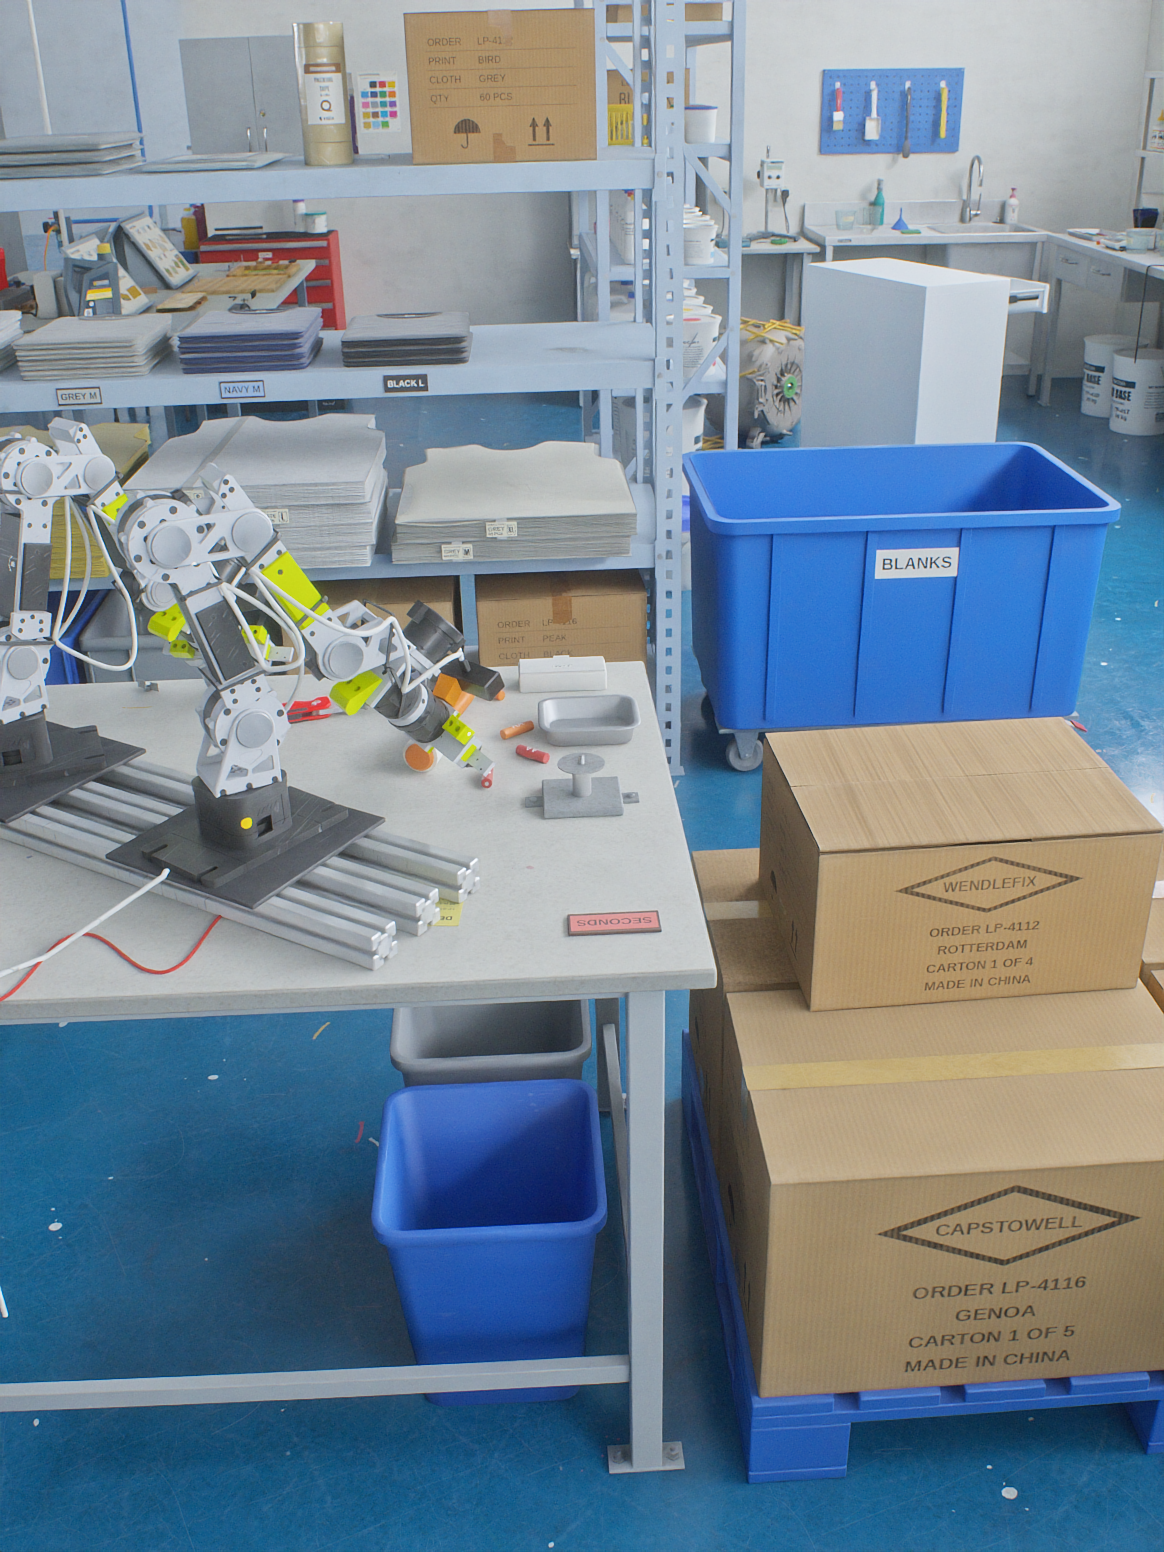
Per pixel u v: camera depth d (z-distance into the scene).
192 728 2.061
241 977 1.492
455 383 3.271
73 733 1.916
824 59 7.543
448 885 1.618
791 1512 1.825
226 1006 1.477
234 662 1.542
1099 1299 1.761
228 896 1.548
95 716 2.108
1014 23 7.505
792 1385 1.798
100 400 3.241
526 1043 2.428
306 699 2.146
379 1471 1.893
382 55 7.429
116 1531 1.816
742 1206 1.884
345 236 7.818
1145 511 5.797
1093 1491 1.837
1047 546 3.451
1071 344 8.276
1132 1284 1.753
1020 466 4.013
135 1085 2.637
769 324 6.757
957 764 2.035
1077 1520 1.801
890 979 1.924
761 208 7.864
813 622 3.513
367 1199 2.359
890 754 2.070
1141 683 4.214
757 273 8.017
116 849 1.647
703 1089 2.298
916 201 7.852
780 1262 1.702
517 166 3.073
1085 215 7.959
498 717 2.071
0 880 1.682
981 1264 1.721
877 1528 1.801
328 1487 1.872
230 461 3.466
